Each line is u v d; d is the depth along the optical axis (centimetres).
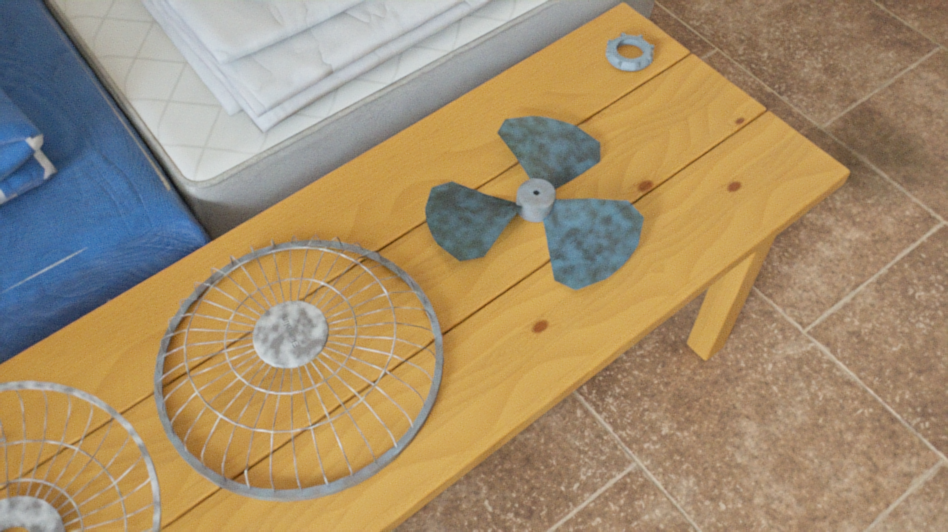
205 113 125.7
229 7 122.6
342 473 99.1
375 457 100.1
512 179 122.2
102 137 122.8
